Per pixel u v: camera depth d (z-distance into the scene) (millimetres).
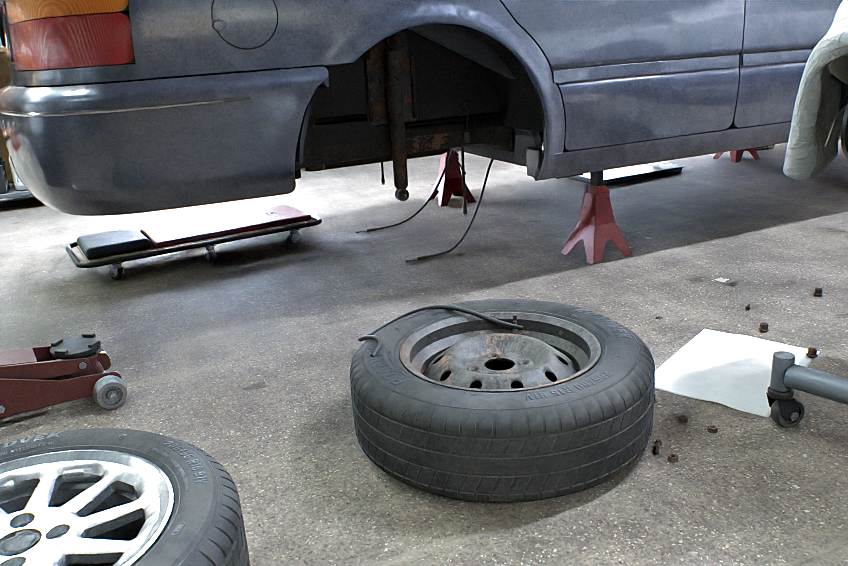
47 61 1827
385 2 2005
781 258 2689
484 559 1257
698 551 1242
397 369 1508
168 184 1892
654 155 2560
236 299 2613
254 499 1462
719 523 1307
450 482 1369
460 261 2884
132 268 3061
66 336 2366
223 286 2762
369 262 2943
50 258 3292
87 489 1204
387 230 3404
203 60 1866
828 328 2076
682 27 2422
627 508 1365
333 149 2349
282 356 2118
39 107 1805
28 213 4276
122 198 1877
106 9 1788
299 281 2765
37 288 2876
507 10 2160
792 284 2427
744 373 1837
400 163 2392
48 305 2672
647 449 1549
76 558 1059
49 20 1793
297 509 1423
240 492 1487
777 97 2690
